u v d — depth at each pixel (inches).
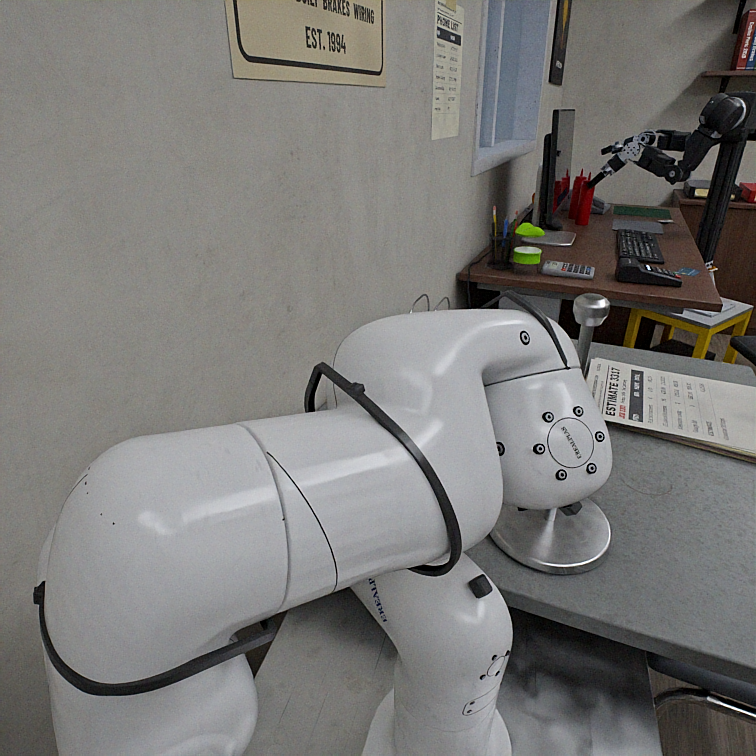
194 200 20.89
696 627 18.86
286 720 20.36
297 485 7.19
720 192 71.50
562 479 10.83
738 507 24.52
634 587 20.57
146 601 5.95
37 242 15.30
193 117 19.96
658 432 29.64
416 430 8.74
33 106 14.38
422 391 9.00
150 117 18.13
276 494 6.98
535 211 72.17
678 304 51.55
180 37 18.59
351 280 35.60
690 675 27.23
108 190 17.18
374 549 7.91
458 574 13.18
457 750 14.23
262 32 22.43
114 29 16.15
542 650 22.90
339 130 30.32
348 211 33.29
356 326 37.79
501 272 59.62
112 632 5.97
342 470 7.69
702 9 103.55
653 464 27.64
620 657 22.49
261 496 6.86
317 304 31.88
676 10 105.41
